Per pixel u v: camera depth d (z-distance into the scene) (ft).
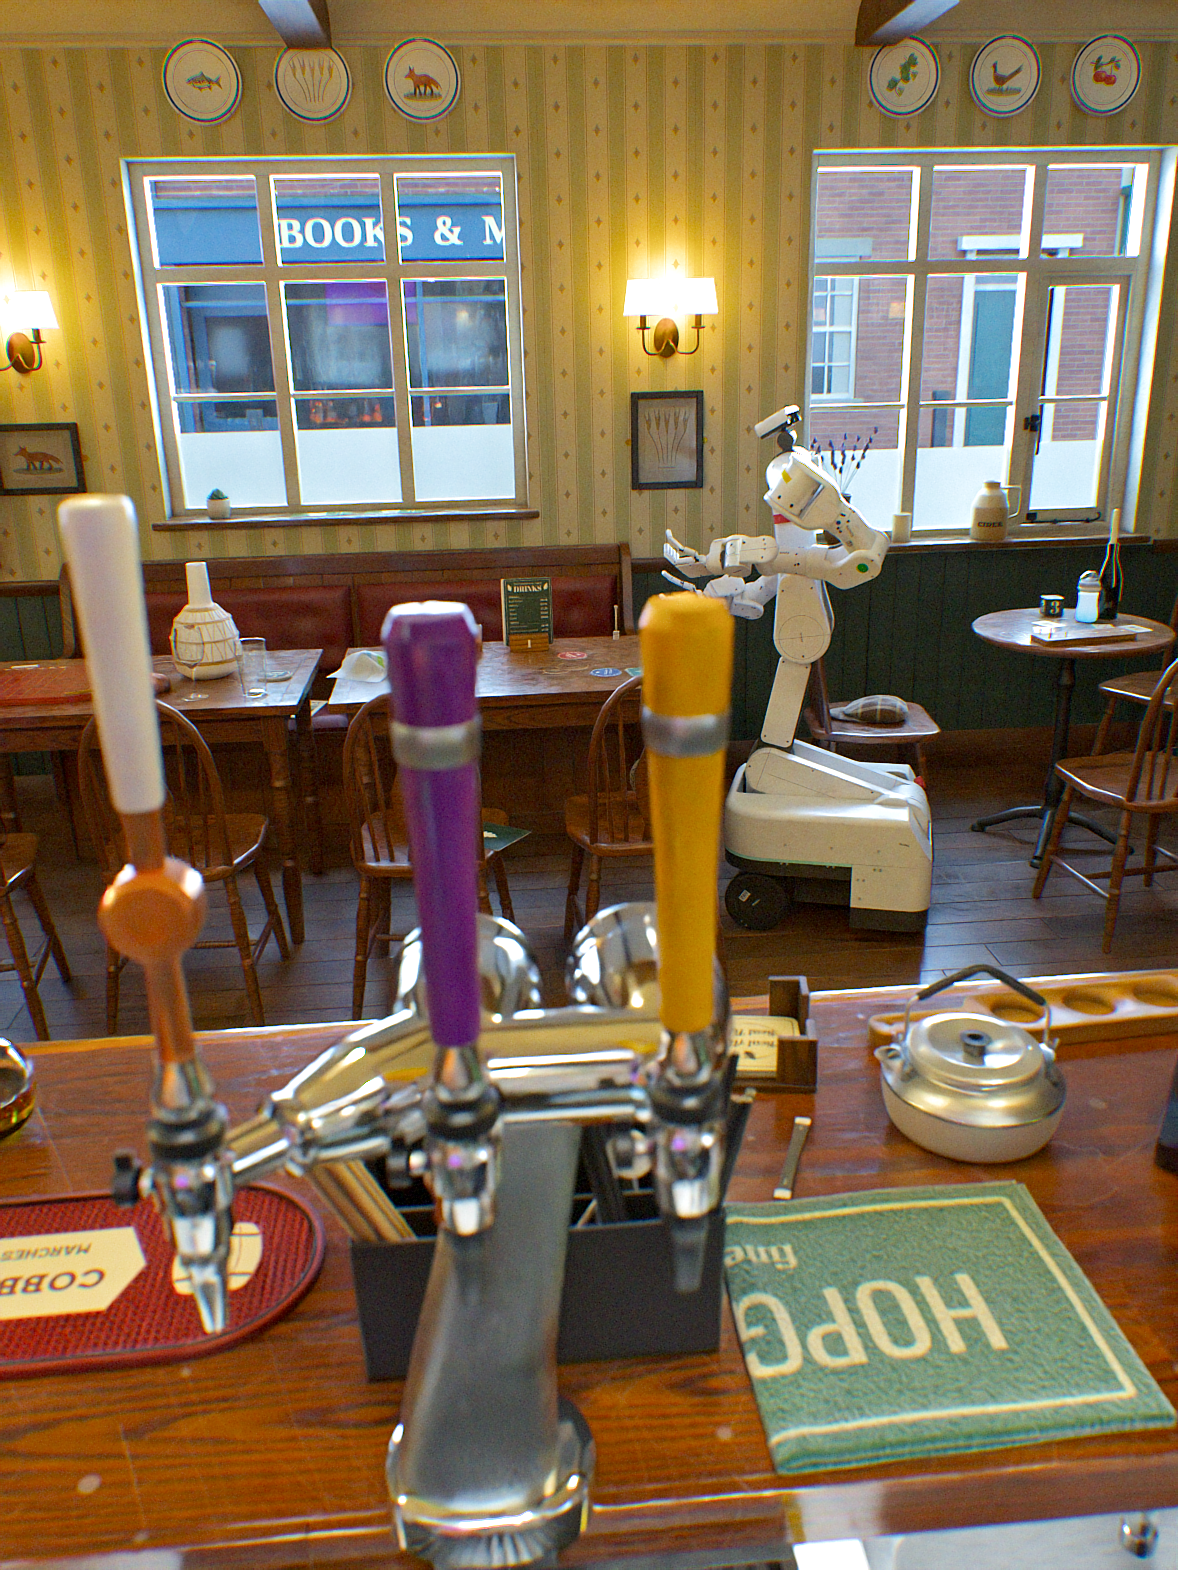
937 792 15.777
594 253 14.288
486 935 2.259
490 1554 2.286
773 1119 3.589
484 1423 2.256
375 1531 2.382
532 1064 2.001
